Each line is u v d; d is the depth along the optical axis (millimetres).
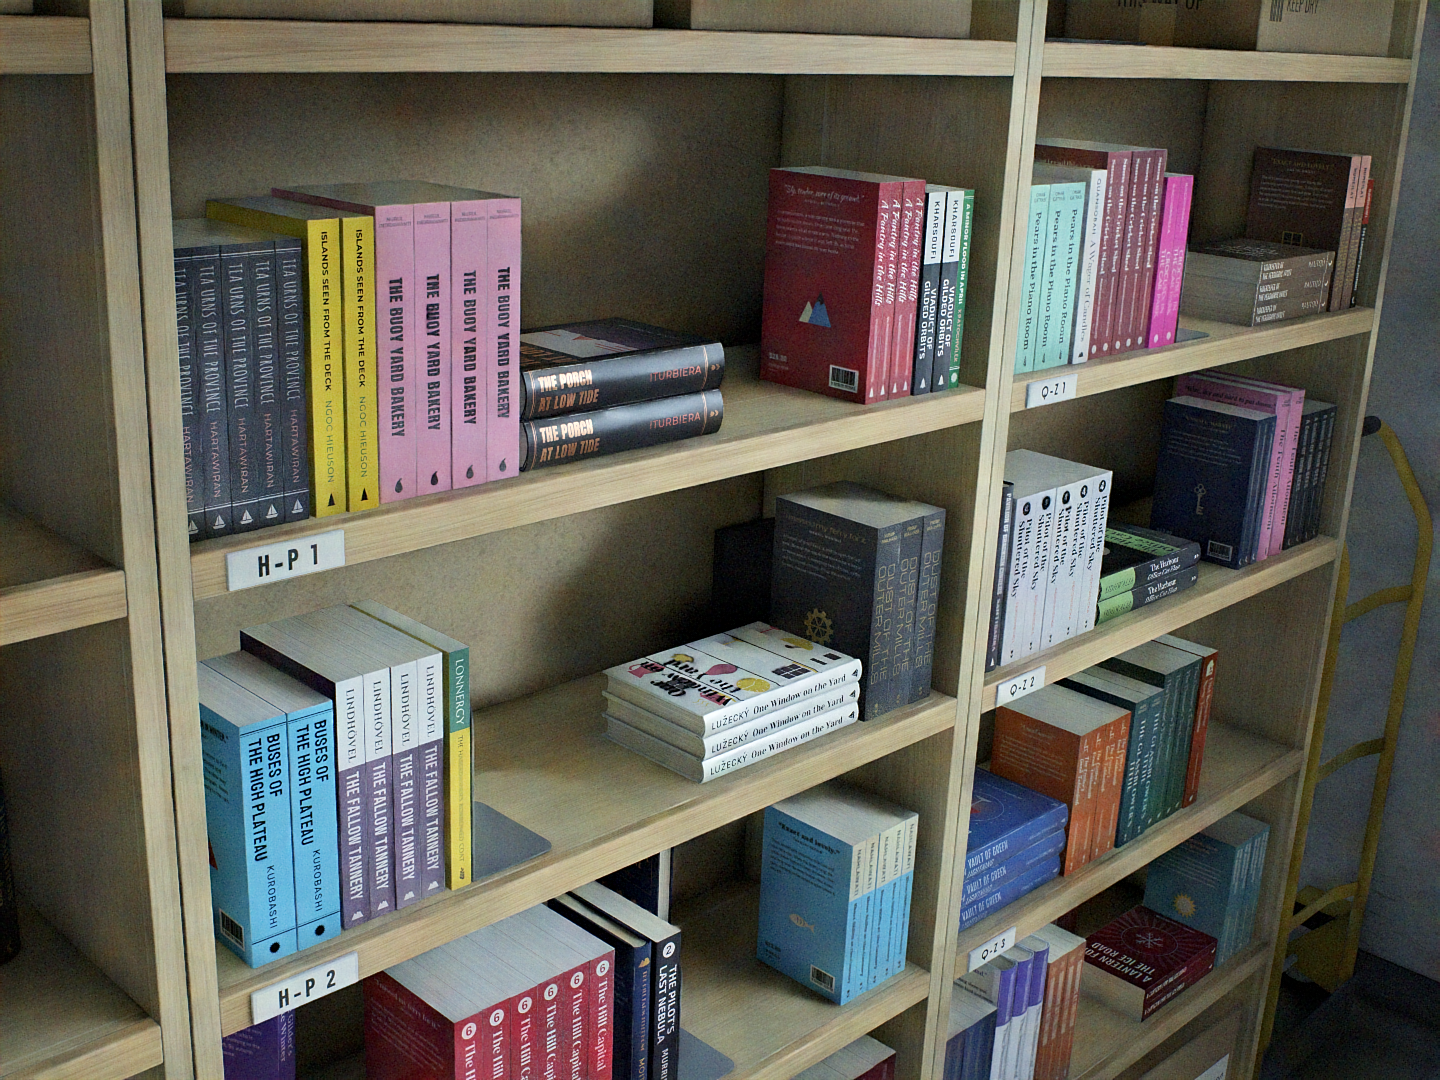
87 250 1007
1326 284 2230
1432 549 3038
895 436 1590
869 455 1806
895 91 1688
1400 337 3007
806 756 1627
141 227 1004
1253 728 2564
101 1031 1145
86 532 1086
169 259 1022
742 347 1831
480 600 1667
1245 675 2557
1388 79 2161
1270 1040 3150
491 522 1260
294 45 1046
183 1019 1169
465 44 1137
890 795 1878
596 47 1218
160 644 1084
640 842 1472
